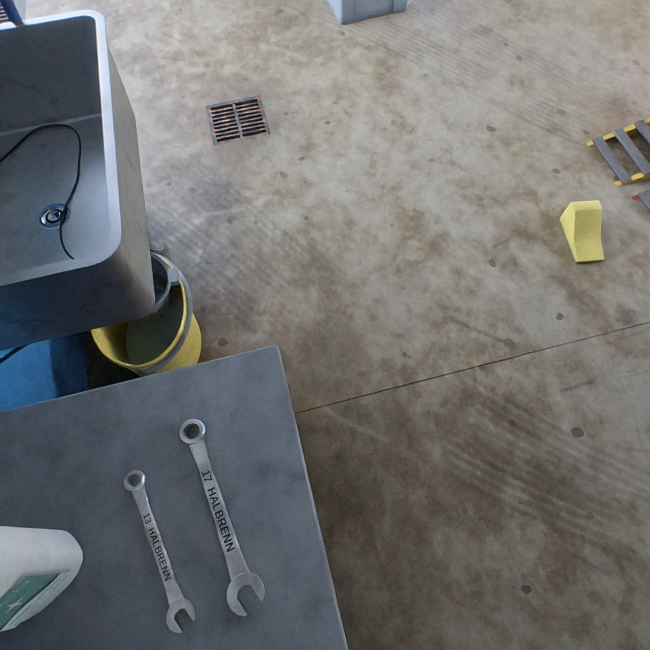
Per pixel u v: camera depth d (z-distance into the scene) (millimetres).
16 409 580
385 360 1532
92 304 788
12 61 970
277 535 511
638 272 1652
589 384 1480
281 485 533
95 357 1563
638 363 1506
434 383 1494
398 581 1256
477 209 1790
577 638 1191
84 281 722
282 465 543
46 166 1045
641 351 1523
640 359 1511
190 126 2023
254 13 2361
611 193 1807
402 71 2143
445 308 1609
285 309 1623
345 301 1631
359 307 1619
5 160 1056
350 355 1543
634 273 1651
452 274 1668
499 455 1392
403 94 2077
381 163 1904
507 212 1780
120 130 902
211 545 508
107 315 833
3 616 424
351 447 1413
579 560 1267
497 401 1463
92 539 514
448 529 1308
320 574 493
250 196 1846
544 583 1246
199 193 1859
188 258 1726
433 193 1829
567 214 1702
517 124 1979
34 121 1087
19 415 577
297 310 1620
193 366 599
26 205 997
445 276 1665
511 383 1487
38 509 529
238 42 2264
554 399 1461
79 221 975
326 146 1952
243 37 2279
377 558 1281
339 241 1742
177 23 2341
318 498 1352
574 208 1658
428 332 1572
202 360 1548
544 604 1225
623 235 1722
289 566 497
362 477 1375
